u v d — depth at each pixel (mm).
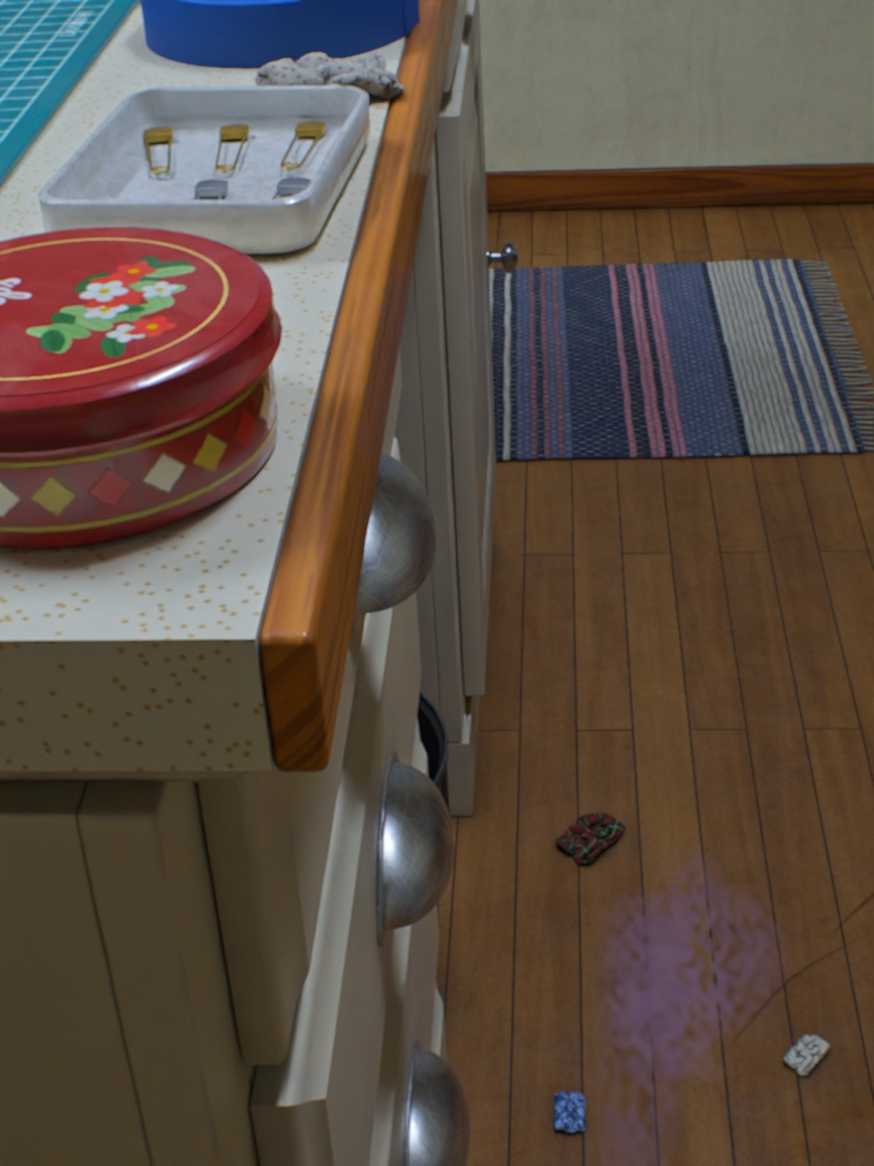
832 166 2884
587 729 1766
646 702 1799
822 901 1543
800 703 1784
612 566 2018
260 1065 530
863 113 2843
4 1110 469
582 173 2915
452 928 1539
